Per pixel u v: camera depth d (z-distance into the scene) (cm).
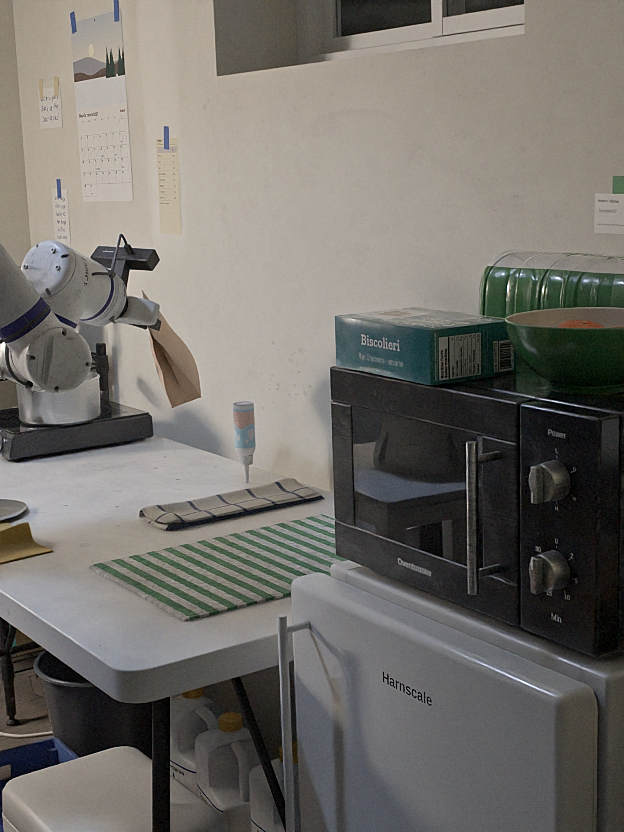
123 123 301.5
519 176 196.6
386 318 153.8
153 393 308.3
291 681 273.6
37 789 215.6
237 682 208.3
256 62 269.5
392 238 224.3
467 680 136.1
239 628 173.1
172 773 274.6
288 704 160.0
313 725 163.1
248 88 255.5
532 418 131.7
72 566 202.4
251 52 268.5
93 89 312.0
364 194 229.2
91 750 281.6
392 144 220.8
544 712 126.7
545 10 187.5
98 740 280.5
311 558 200.9
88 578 196.2
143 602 184.6
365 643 150.9
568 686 127.0
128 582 192.4
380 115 222.4
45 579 196.4
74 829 202.2
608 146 181.3
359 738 154.7
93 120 314.4
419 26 247.3
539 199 193.8
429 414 145.4
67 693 278.3
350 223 233.8
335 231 238.0
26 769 271.6
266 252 258.4
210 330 281.4
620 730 130.0
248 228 262.8
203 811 206.4
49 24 327.7
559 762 126.3
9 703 320.3
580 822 128.6
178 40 275.5
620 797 131.5
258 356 266.4
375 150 224.9
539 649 135.9
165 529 220.0
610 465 125.9
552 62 187.8
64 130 329.1
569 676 132.5
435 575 148.6
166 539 215.1
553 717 125.8
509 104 196.2
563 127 187.8
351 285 236.2
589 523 127.1
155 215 295.0
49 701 283.8
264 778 243.3
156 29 282.7
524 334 133.5
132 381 316.7
